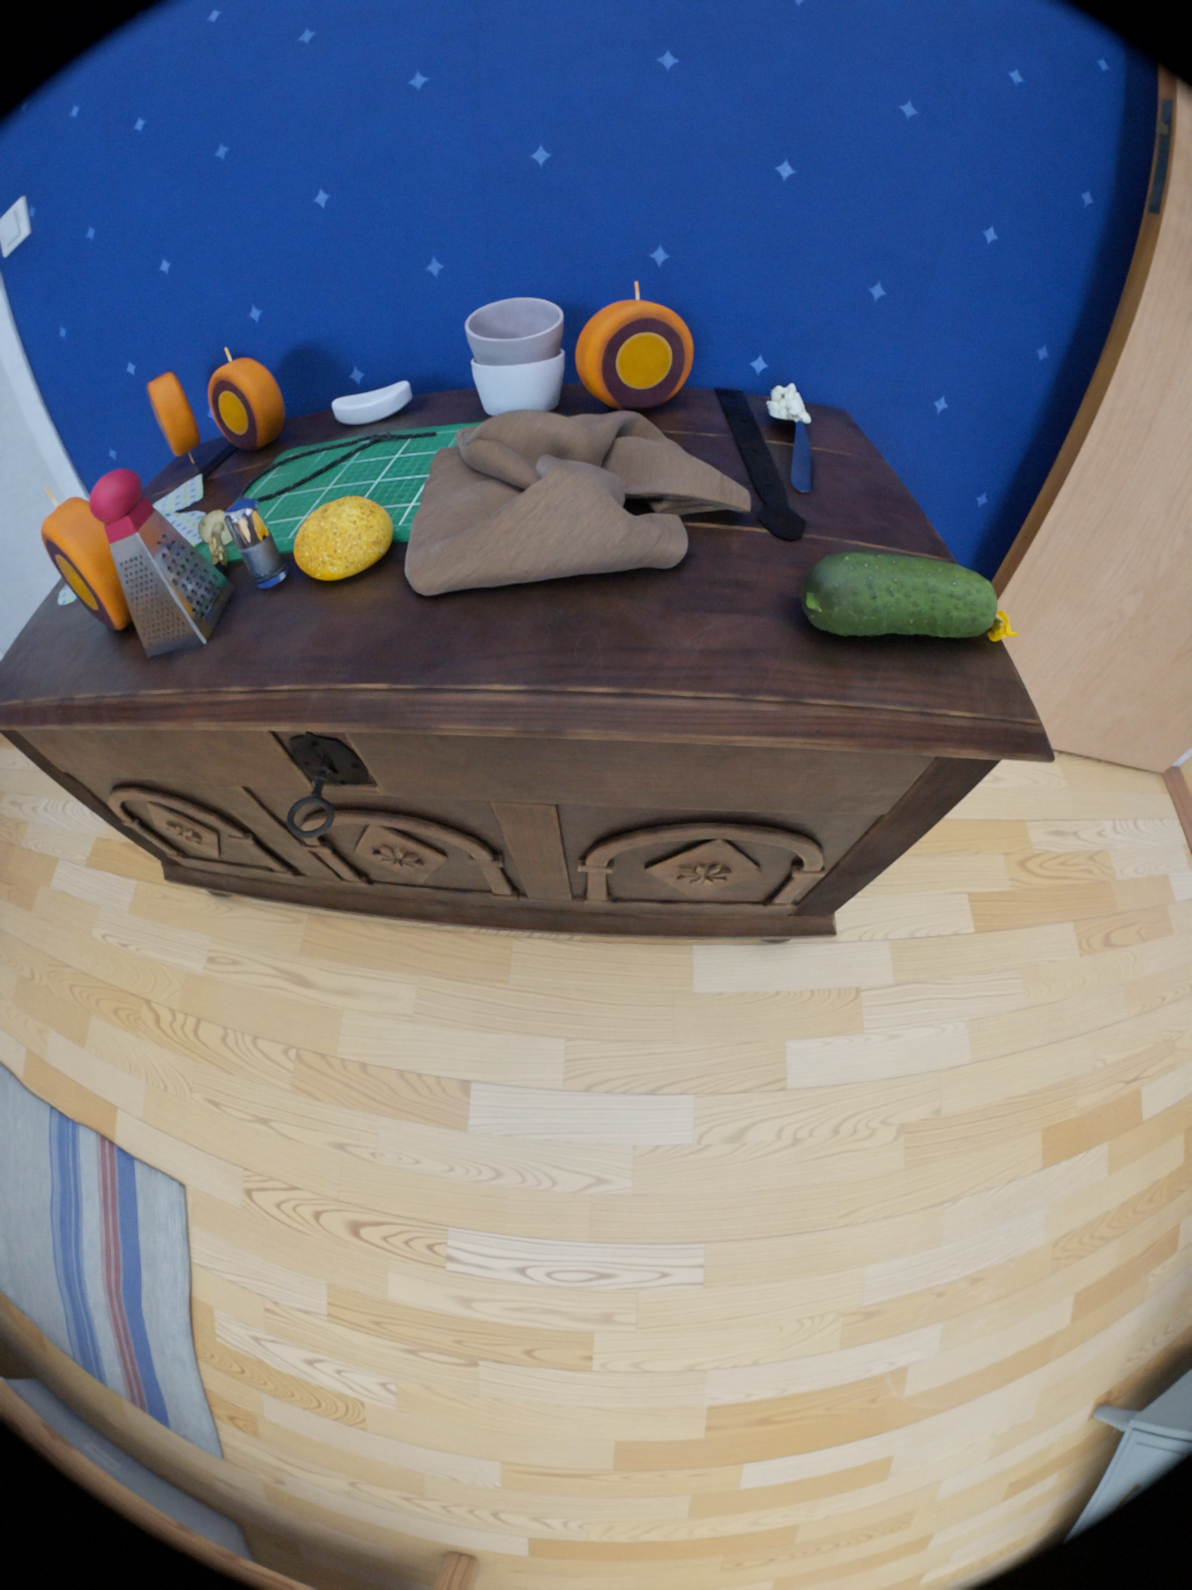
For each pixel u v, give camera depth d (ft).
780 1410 1.044
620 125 0.909
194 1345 0.938
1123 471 1.303
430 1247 1.510
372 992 2.097
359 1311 1.289
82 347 1.180
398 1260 1.460
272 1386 0.925
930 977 2.136
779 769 1.041
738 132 0.897
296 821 1.405
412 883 1.790
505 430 1.120
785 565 1.069
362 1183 1.635
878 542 1.152
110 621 0.931
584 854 1.474
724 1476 0.816
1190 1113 1.458
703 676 0.885
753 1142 1.790
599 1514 0.669
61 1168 1.264
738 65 0.632
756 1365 1.207
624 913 1.898
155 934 2.134
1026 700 0.886
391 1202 1.604
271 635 0.951
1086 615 1.950
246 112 0.537
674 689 0.869
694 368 1.787
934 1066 1.908
